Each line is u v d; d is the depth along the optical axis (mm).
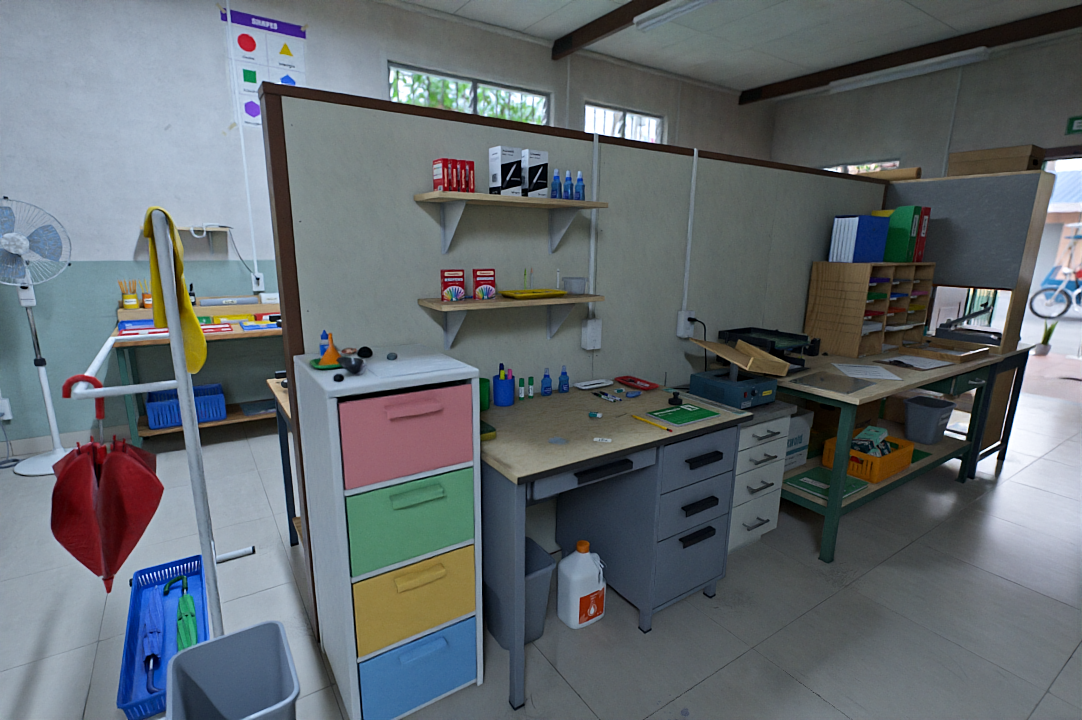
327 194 1503
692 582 1877
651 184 2170
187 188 3407
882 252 2882
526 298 1766
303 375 1424
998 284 2864
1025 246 2764
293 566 2163
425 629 1443
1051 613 1953
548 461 1403
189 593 1986
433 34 4064
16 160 2956
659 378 2427
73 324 3227
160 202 3345
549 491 1418
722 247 2492
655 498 1677
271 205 1487
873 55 4834
